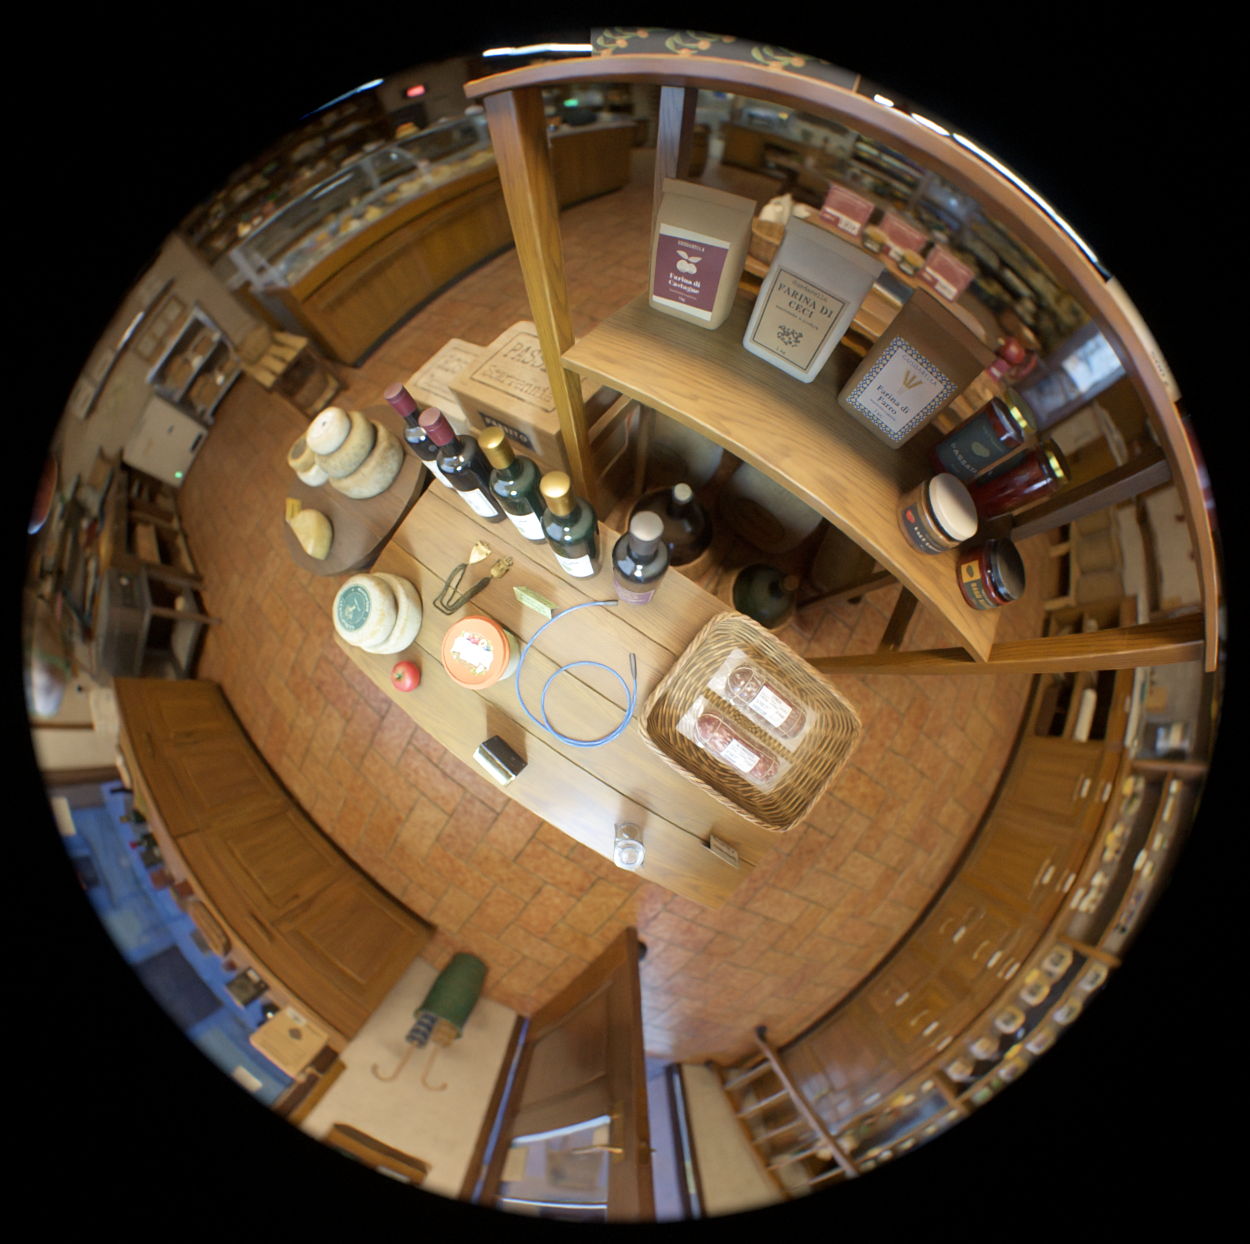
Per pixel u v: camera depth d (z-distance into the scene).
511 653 0.563
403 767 1.261
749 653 0.635
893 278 0.698
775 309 0.297
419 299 1.418
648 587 0.475
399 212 0.756
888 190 1.228
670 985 1.146
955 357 0.203
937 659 0.455
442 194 0.817
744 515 1.199
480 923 1.182
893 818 1.239
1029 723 1.169
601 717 0.627
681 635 0.643
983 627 0.345
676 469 1.208
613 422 0.674
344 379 1.487
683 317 0.385
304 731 1.266
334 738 1.267
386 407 0.734
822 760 0.583
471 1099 0.437
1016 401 0.194
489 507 0.591
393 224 0.804
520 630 0.643
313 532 0.624
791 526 1.085
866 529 0.357
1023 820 0.890
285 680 1.291
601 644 0.641
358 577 0.522
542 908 1.200
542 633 0.643
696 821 0.606
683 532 0.965
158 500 1.195
